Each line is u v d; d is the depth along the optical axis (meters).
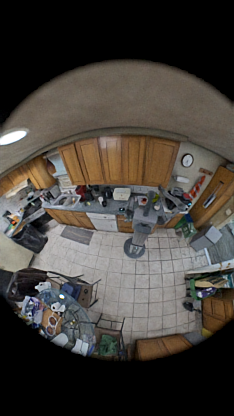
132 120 0.396
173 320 0.599
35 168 0.928
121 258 1.590
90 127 0.495
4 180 0.596
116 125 0.541
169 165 0.913
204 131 0.255
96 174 1.124
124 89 0.090
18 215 1.117
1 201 0.689
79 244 1.753
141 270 1.405
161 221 0.822
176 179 1.260
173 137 0.609
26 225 1.190
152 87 0.074
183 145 0.865
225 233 1.779
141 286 1.174
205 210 1.368
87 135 0.655
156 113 0.239
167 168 0.956
